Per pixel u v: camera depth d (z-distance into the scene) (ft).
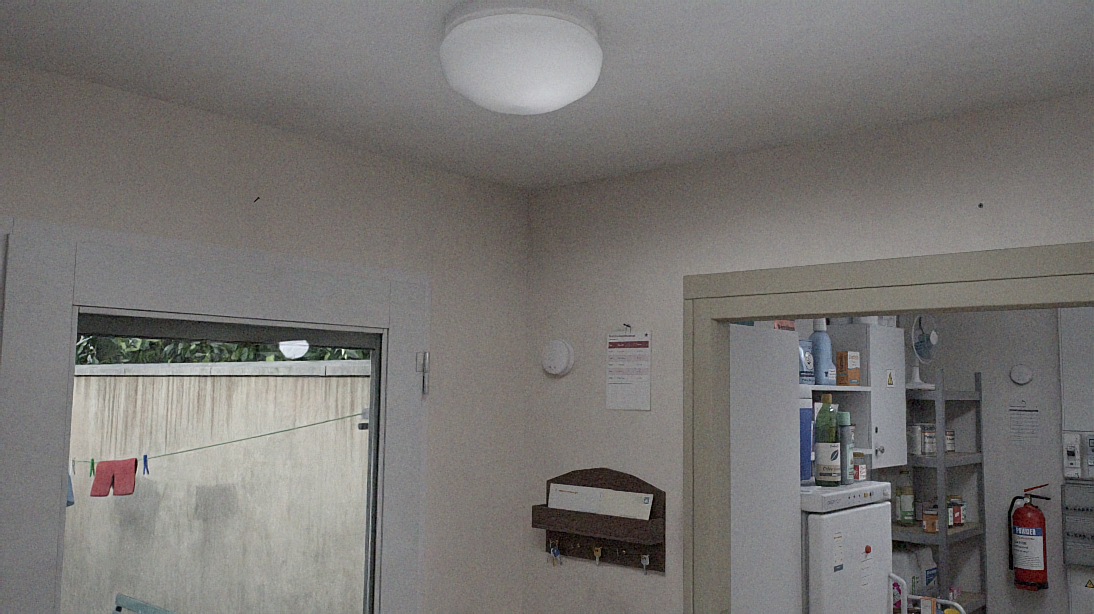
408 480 7.693
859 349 13.429
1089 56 5.263
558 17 4.600
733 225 7.510
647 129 6.857
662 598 7.678
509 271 8.818
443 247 8.194
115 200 6.037
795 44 5.144
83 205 5.883
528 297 8.964
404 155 7.727
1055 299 5.869
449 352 8.184
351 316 7.342
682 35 5.037
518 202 8.964
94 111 5.965
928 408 16.455
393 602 7.511
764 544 8.665
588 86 4.876
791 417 9.205
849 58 5.347
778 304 7.151
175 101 6.340
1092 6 4.589
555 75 4.644
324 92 6.101
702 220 7.711
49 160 5.743
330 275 7.212
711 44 5.162
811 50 5.231
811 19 4.797
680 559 7.592
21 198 5.610
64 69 5.725
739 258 7.449
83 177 5.892
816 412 12.353
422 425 7.889
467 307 8.378
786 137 7.019
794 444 9.223
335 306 7.232
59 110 5.803
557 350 8.491
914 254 6.517
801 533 9.314
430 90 6.029
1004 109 6.195
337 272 7.310
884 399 13.630
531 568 8.662
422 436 7.883
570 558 8.361
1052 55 5.255
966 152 6.336
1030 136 6.074
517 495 8.743
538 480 8.691
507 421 8.693
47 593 5.558
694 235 7.752
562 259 8.711
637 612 7.832
